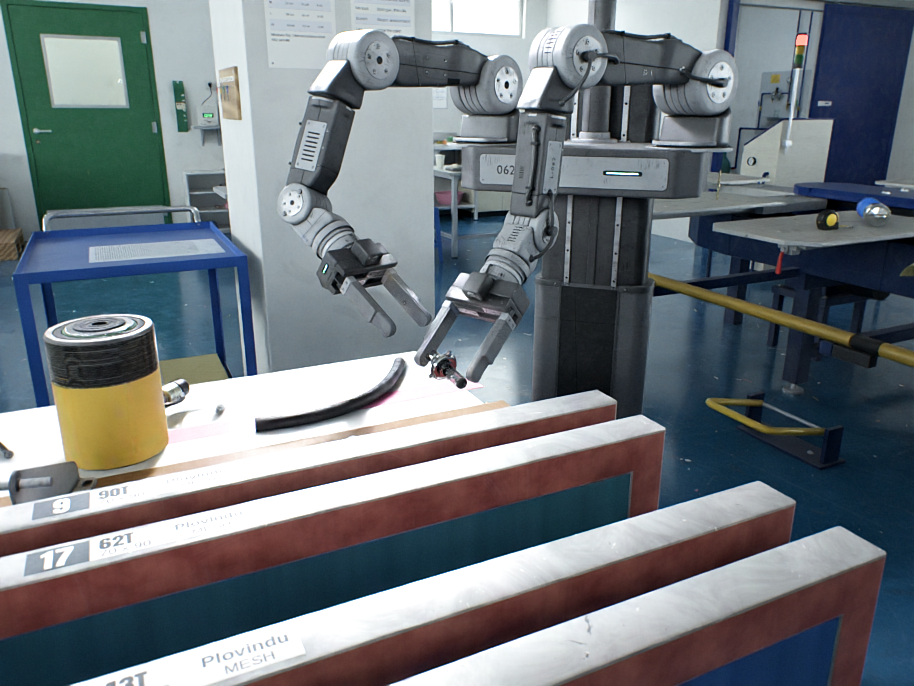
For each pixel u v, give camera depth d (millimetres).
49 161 6923
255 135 2186
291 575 567
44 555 505
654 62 1126
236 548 539
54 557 503
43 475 779
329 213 1090
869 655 1754
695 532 536
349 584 593
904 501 2438
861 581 507
